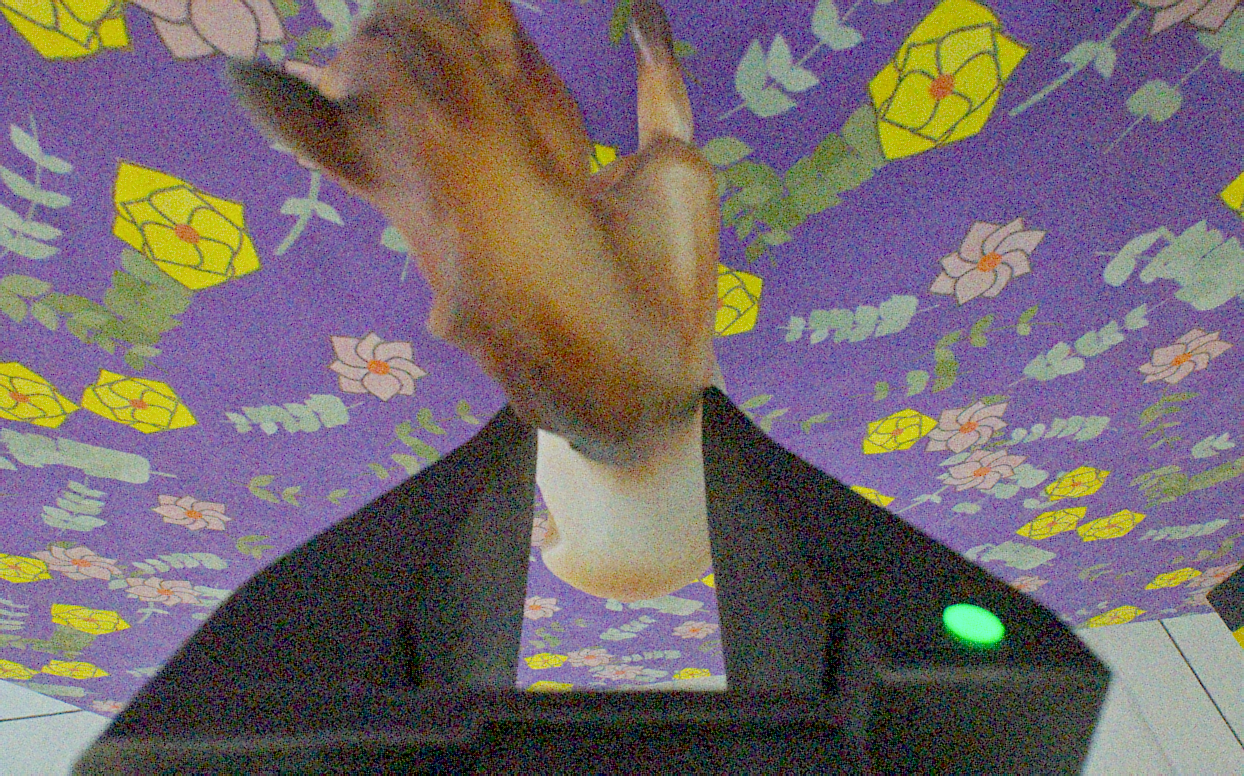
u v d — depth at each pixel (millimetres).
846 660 59
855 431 331
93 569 381
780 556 76
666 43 136
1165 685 691
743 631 95
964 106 205
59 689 517
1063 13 186
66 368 262
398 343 264
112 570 384
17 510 332
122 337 252
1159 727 667
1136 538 446
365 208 217
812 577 66
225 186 208
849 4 180
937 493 382
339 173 53
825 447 339
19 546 358
